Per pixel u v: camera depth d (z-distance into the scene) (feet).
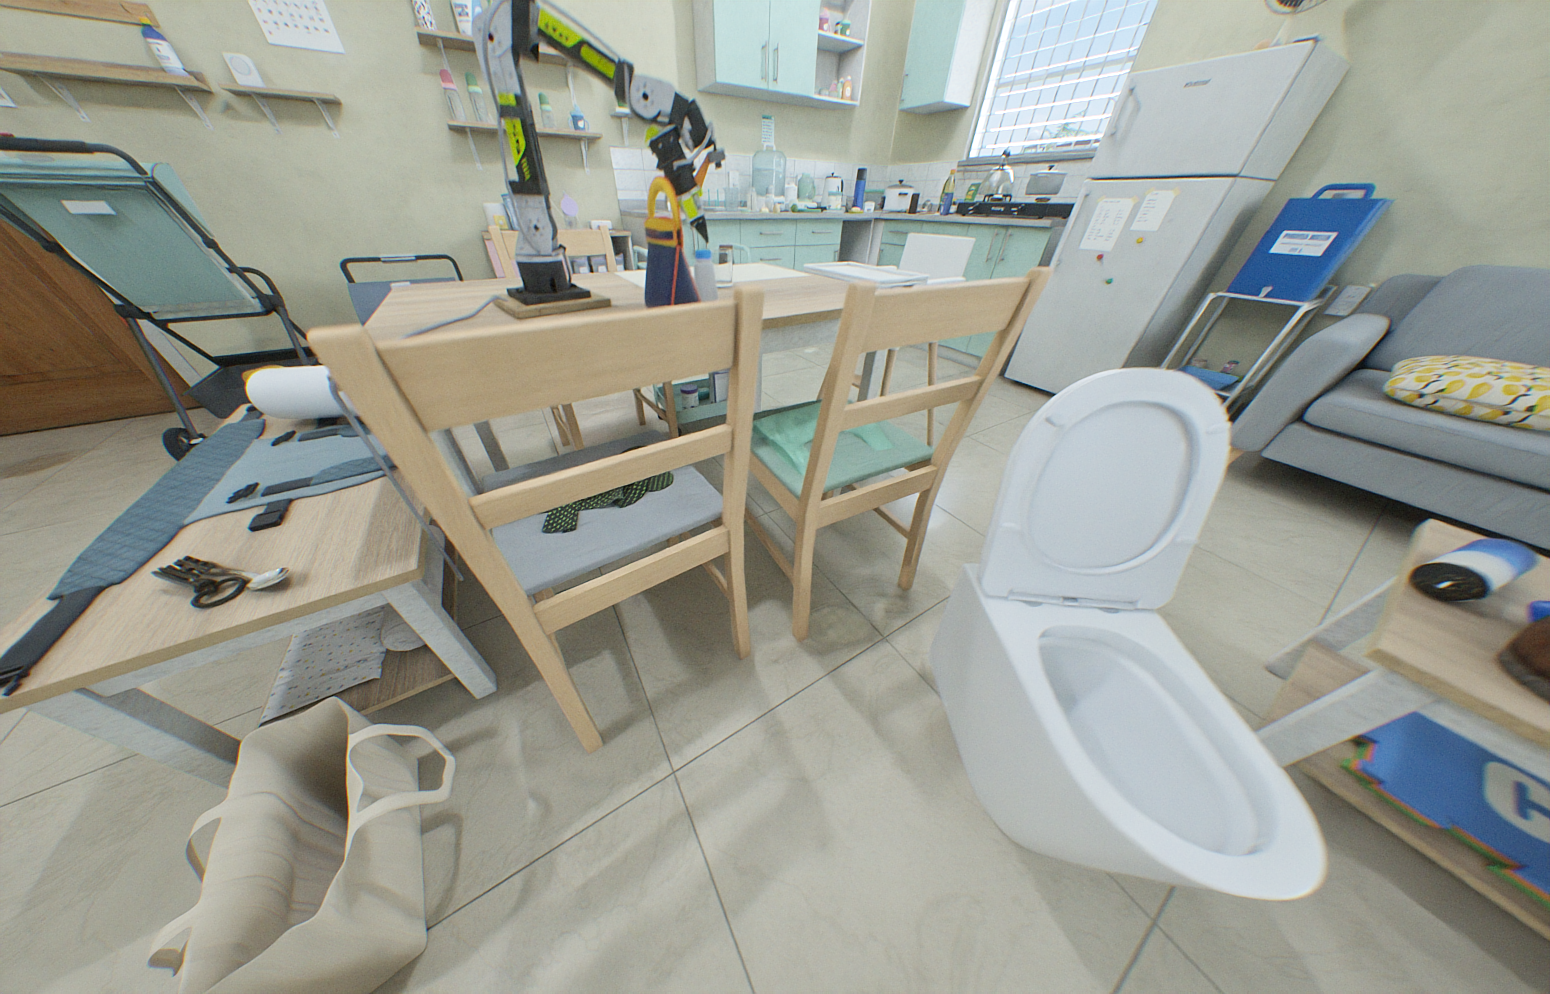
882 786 2.548
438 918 2.056
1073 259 6.706
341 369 0.988
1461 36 4.577
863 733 2.800
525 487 1.514
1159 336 6.784
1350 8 5.062
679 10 7.318
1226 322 6.722
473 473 4.783
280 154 5.929
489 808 2.428
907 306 1.850
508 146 7.105
